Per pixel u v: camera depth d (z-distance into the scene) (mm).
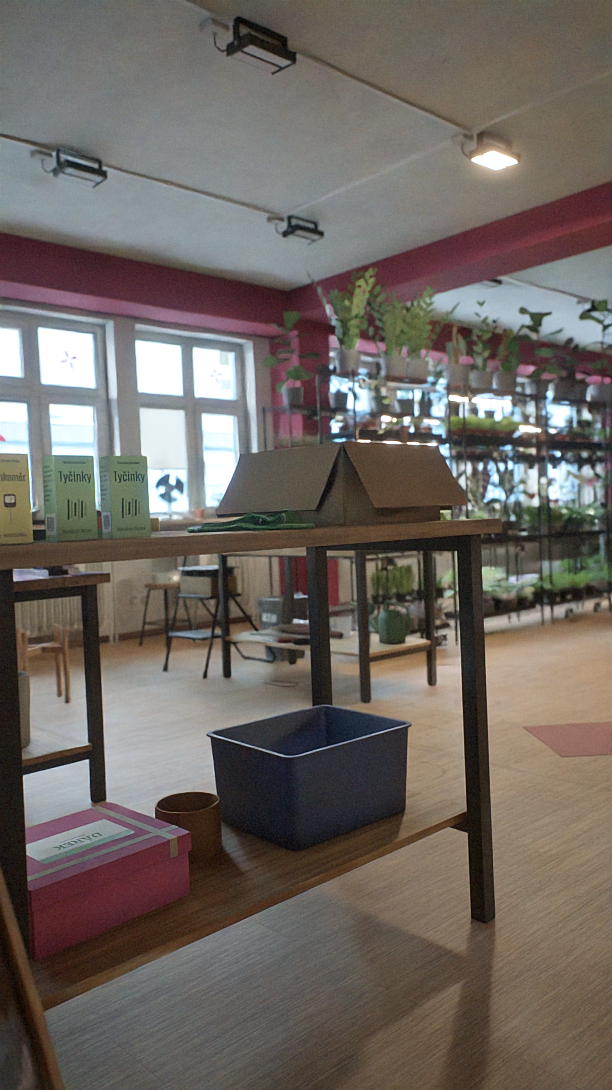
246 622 7576
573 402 7194
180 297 6645
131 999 1679
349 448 1721
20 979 864
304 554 4418
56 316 6479
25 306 6212
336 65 3761
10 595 1174
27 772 2689
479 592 1909
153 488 6898
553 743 3334
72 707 4353
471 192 5309
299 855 1730
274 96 4009
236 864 1699
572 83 4021
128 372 6785
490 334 6242
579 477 7231
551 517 6782
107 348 6773
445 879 2152
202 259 6427
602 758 3119
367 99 4074
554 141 4636
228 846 1793
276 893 1562
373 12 3386
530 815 2572
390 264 6534
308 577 2280
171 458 7239
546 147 4707
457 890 2089
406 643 4436
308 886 1613
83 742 2856
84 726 3932
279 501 1758
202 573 5169
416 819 1904
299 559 7634
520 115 4314
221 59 3677
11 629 1175
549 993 1642
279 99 4039
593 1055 1459
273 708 4131
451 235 6112
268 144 4511
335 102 4090
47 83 3827
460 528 1815
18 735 1182
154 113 4130
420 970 1737
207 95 3976
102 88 3883
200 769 3176
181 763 3265
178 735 3691
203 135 4379
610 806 2626
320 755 1772
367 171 4915
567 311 8666
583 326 9430
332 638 4722
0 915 858
